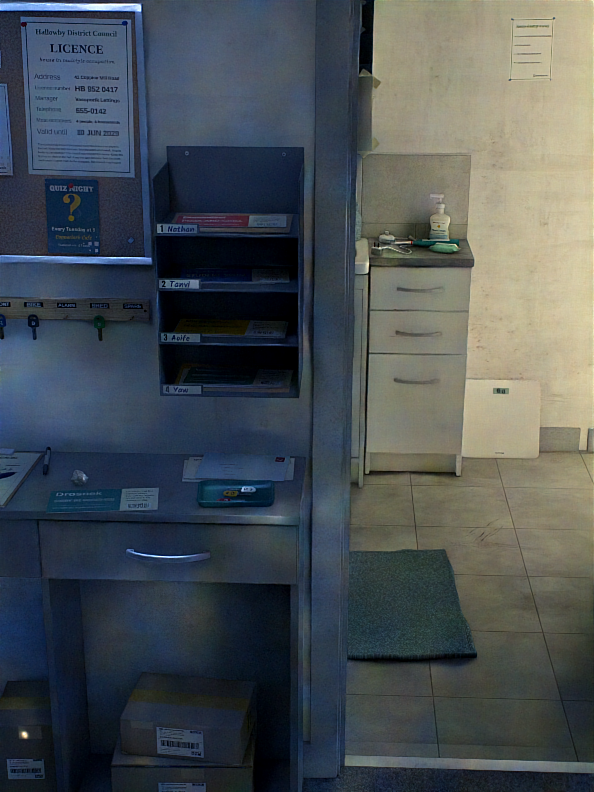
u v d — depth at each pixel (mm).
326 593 2704
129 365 2554
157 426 2599
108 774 2769
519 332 4598
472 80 4286
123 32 2307
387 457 4525
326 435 2573
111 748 2834
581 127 4325
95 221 2435
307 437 2592
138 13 2290
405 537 4048
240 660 2736
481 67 4269
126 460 2549
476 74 4278
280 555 2341
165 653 2738
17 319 2529
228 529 2326
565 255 4488
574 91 4283
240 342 2328
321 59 2306
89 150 2388
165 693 2654
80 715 2719
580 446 4748
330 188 2390
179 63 2335
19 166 2406
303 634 2761
